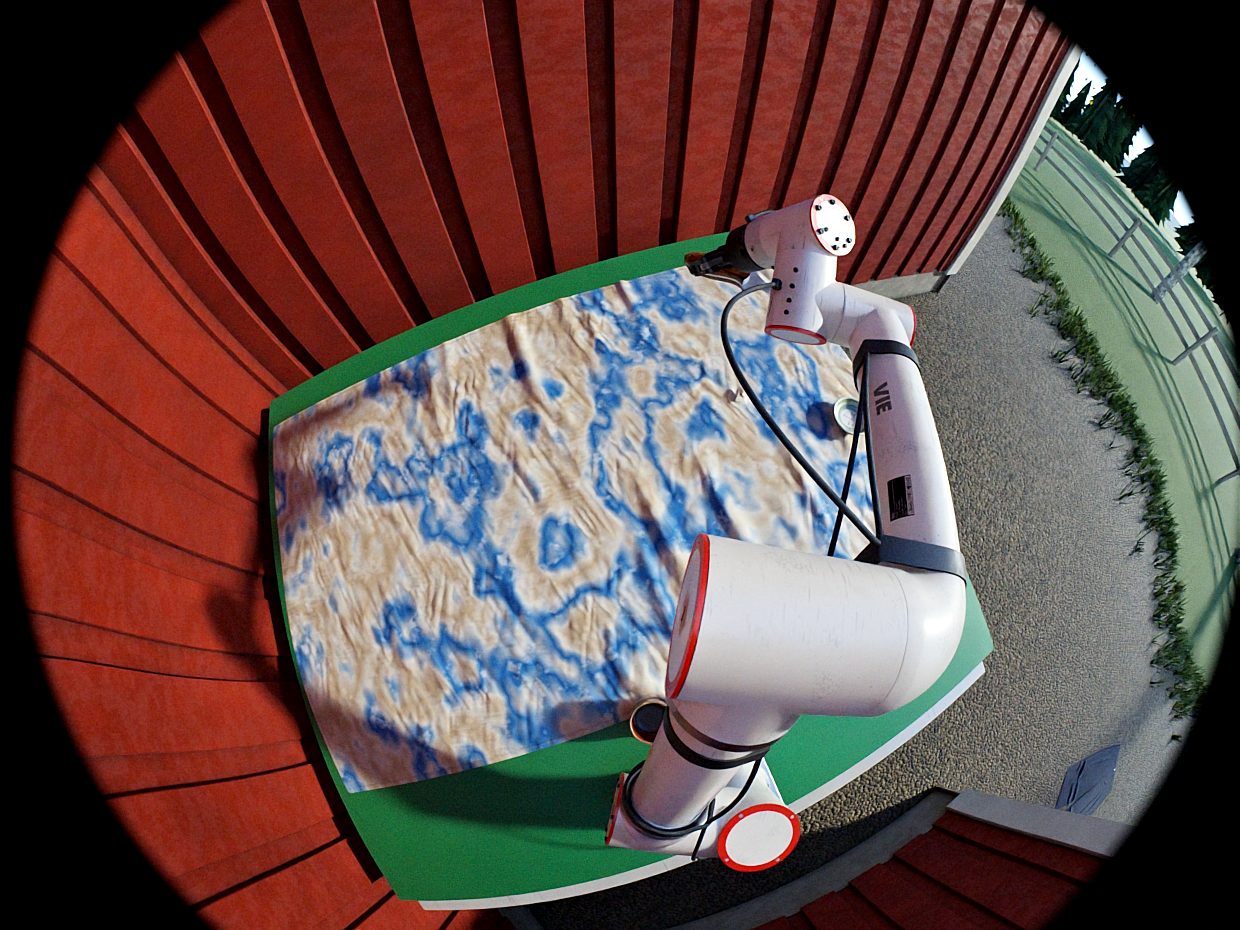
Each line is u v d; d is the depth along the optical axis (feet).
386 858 1.743
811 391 2.992
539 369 3.035
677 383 2.998
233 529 2.308
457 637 2.371
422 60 1.607
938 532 0.932
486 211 3.040
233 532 2.299
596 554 2.569
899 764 4.109
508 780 2.062
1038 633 4.582
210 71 0.664
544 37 1.781
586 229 3.626
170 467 1.736
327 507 2.651
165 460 1.687
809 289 1.464
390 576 2.492
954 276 7.364
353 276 2.975
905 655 0.720
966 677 2.216
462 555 2.555
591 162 2.963
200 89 0.716
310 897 1.057
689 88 2.519
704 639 0.749
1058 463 5.705
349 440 2.842
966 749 4.048
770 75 2.444
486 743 2.142
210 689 1.459
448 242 3.157
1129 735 3.110
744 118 2.932
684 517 2.653
